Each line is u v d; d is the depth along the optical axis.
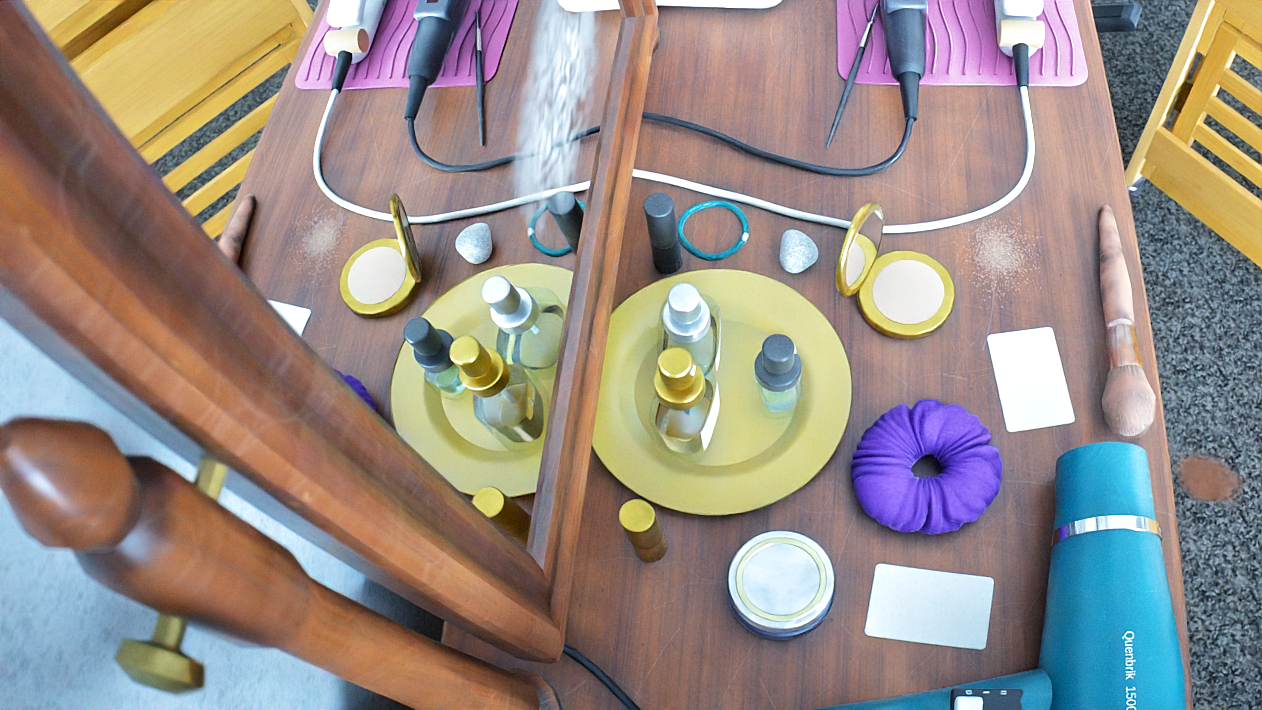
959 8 0.850
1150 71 1.772
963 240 0.699
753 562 0.513
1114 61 1.791
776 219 0.716
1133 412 0.570
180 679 0.180
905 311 0.654
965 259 0.689
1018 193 0.721
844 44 0.825
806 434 0.594
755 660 0.507
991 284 0.674
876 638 0.513
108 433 0.175
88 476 0.160
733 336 0.649
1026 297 0.666
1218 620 1.112
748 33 0.839
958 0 0.856
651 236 0.656
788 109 0.784
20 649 0.259
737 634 0.518
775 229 0.711
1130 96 1.735
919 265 0.677
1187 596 1.141
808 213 0.714
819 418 0.601
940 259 0.690
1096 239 0.694
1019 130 0.763
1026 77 0.778
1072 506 0.520
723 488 0.571
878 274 0.674
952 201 0.722
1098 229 0.700
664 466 0.582
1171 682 0.424
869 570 0.543
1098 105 0.777
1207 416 1.321
